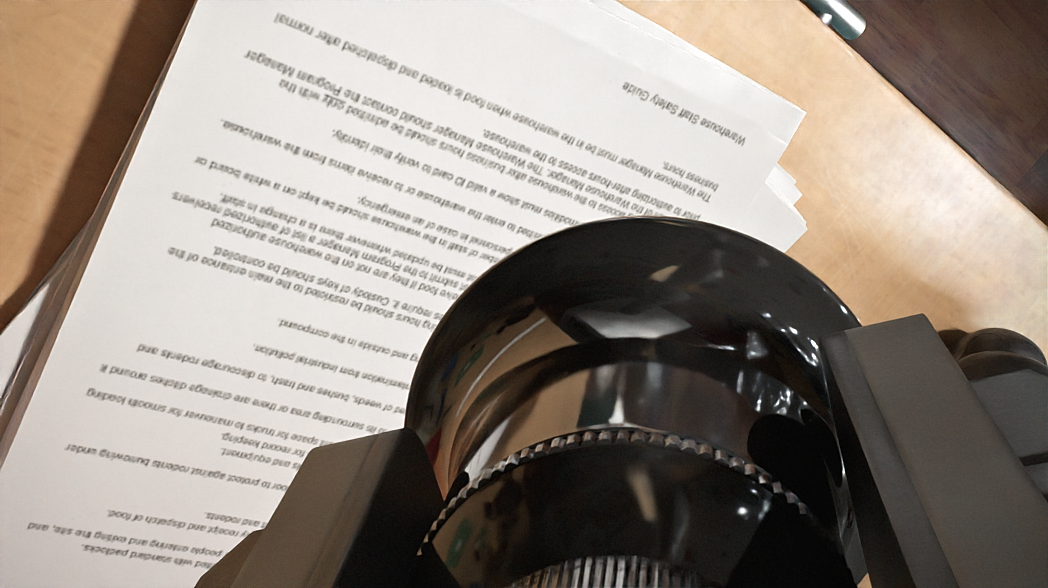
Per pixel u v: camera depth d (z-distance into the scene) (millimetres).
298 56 349
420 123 374
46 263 378
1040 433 65
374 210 384
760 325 82
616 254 84
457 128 380
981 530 52
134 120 364
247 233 373
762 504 62
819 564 62
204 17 334
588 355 77
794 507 63
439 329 89
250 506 428
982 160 1558
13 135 354
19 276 377
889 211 495
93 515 406
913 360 69
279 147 362
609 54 386
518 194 401
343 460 78
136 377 385
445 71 368
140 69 357
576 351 78
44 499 396
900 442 61
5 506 392
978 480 55
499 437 71
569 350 79
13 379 382
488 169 392
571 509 61
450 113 376
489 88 377
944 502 54
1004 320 556
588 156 403
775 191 455
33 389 376
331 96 359
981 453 57
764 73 437
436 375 89
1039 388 70
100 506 405
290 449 421
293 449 421
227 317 385
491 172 393
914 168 487
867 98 460
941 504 54
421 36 360
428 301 410
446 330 89
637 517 60
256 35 342
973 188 505
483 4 362
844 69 449
